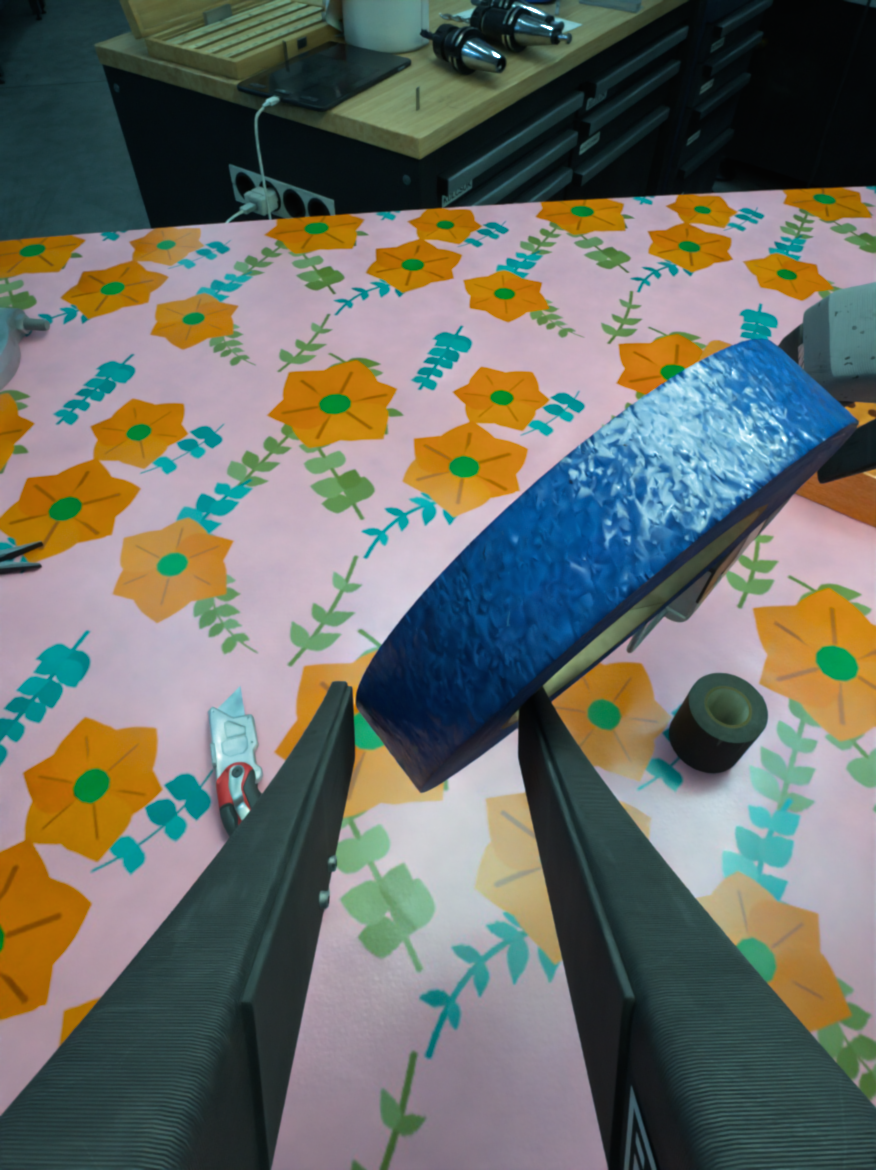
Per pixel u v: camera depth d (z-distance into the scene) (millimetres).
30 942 414
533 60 1192
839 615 561
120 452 659
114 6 4238
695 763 478
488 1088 375
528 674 119
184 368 734
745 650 540
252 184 1242
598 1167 355
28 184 2826
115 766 479
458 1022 393
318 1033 389
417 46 1210
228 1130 64
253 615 553
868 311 222
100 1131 55
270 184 1218
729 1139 54
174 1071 61
